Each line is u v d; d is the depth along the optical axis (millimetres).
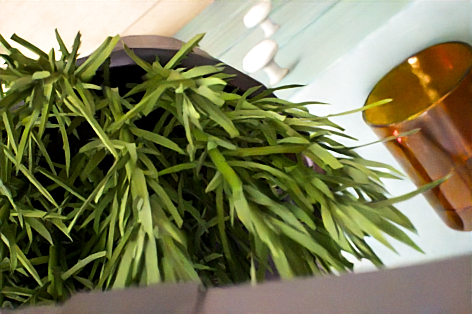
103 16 1276
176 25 1281
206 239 199
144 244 121
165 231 118
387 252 531
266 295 54
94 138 190
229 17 987
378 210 135
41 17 1278
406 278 54
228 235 185
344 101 482
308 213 160
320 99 482
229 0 1111
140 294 57
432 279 52
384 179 506
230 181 150
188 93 145
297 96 482
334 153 498
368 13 537
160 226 121
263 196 131
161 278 117
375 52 467
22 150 163
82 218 229
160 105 187
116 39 196
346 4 602
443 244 527
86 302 56
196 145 163
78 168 227
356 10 566
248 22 705
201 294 57
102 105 214
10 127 168
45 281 198
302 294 53
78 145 243
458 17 455
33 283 220
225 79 226
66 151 207
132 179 148
